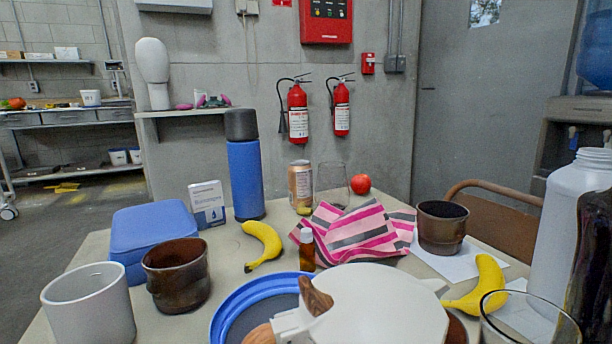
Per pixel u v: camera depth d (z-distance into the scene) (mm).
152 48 1420
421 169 2334
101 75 3630
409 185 2591
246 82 1842
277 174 2071
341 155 2242
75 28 3430
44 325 409
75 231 2340
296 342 179
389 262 529
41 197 3144
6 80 3302
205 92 1714
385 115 2315
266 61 1860
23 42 3284
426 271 500
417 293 192
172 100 1704
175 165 1793
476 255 504
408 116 2407
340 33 1915
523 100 1568
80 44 3482
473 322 391
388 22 2135
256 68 1846
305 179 742
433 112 2144
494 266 451
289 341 173
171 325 402
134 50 1577
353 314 174
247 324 393
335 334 168
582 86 1408
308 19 1813
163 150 1747
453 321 301
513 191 719
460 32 1856
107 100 3271
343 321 172
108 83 3677
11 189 2469
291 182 750
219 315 385
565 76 1397
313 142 2123
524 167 1609
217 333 365
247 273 510
